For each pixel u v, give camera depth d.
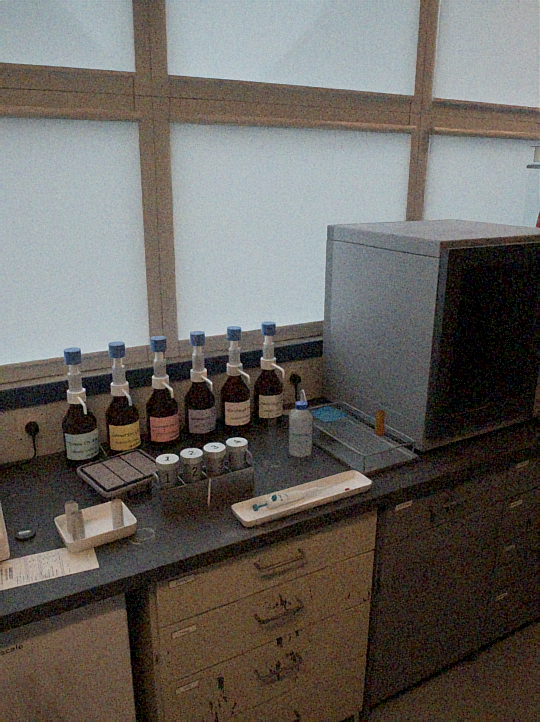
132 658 1.669
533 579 2.221
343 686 1.824
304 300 2.235
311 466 1.792
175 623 1.435
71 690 1.361
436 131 2.300
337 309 2.110
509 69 2.432
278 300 2.178
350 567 1.690
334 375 2.186
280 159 2.030
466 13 2.249
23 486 1.666
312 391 2.319
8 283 1.709
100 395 1.896
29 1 1.546
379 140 2.209
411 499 1.740
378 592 1.795
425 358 1.763
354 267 1.991
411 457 1.831
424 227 2.014
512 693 2.084
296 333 2.270
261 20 1.867
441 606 1.968
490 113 2.459
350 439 1.965
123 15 1.667
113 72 1.692
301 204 2.118
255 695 1.640
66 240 1.757
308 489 1.615
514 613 2.220
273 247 2.109
